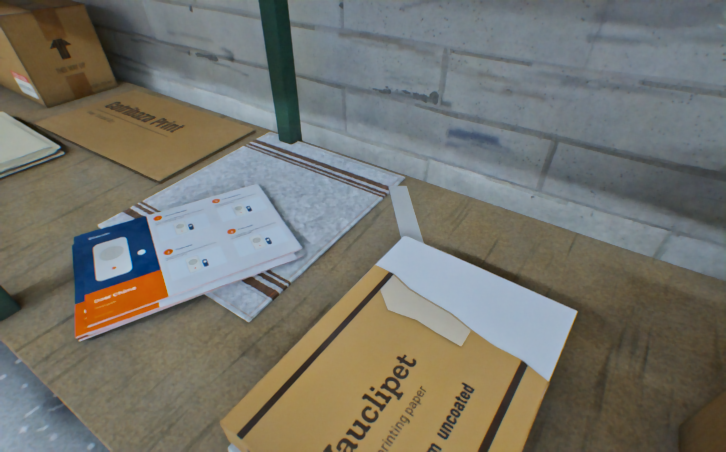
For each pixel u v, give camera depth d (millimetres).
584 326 522
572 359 486
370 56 795
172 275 572
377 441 317
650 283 578
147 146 891
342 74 857
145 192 767
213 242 625
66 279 595
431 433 321
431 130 810
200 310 549
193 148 882
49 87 1057
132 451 411
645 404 443
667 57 545
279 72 795
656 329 518
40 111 1055
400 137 862
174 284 558
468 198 741
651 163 623
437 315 410
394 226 682
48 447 630
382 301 425
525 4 601
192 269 580
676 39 531
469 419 329
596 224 723
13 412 674
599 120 630
